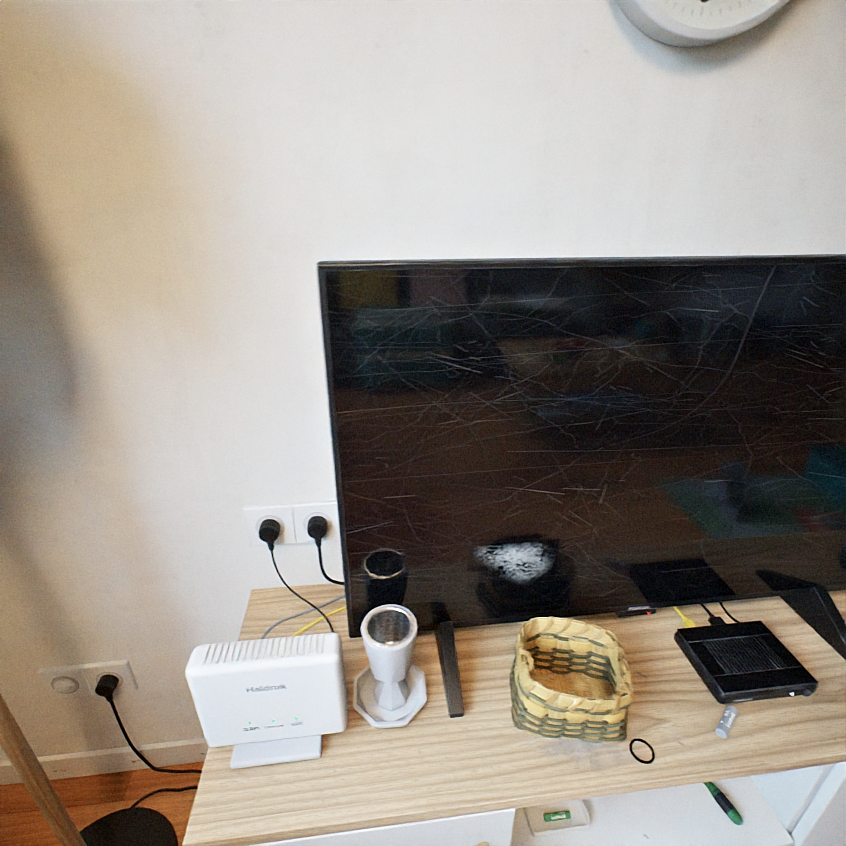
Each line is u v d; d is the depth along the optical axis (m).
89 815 1.004
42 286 0.653
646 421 0.641
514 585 0.739
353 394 0.575
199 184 0.624
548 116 0.638
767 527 0.751
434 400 0.591
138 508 0.815
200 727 1.065
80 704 0.992
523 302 0.552
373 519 0.656
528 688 0.636
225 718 0.615
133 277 0.662
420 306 0.540
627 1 0.575
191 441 0.774
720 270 0.563
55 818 0.768
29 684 0.953
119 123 0.586
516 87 0.620
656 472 0.679
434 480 0.640
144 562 0.862
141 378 0.722
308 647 0.601
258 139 0.611
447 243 0.692
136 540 0.841
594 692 0.724
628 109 0.646
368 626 0.660
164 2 0.544
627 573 0.757
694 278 0.564
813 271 0.578
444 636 0.743
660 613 0.863
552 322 0.566
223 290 0.683
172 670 0.982
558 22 0.596
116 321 0.683
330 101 0.603
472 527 0.681
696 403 0.638
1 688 0.948
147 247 0.648
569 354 0.586
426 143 0.635
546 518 0.690
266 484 0.824
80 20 0.542
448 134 0.633
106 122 0.585
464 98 0.618
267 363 0.735
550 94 0.628
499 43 0.598
